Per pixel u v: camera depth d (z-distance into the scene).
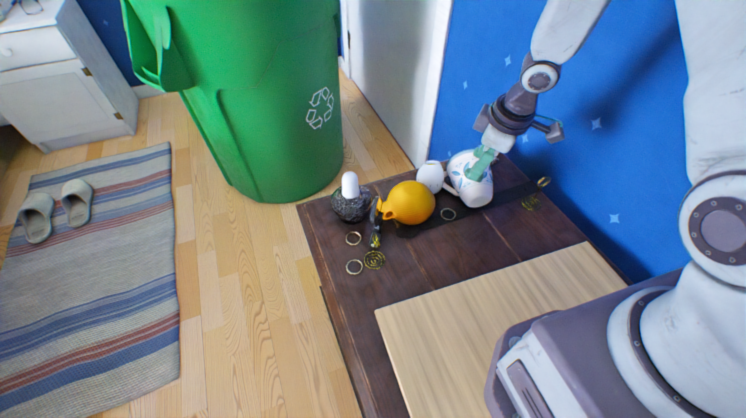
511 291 0.557
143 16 0.828
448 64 1.003
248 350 0.990
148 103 1.856
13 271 1.160
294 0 0.817
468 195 0.651
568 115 0.664
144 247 1.222
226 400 0.905
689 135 0.239
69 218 1.295
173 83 0.884
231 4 0.748
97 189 1.420
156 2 0.751
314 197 1.386
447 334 0.513
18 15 1.256
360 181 1.443
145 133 1.679
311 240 0.650
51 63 1.327
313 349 0.990
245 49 0.841
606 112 0.590
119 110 1.572
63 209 1.349
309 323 1.042
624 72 0.543
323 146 1.243
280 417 0.878
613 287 0.560
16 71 1.301
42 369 0.955
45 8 1.295
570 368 0.284
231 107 0.987
